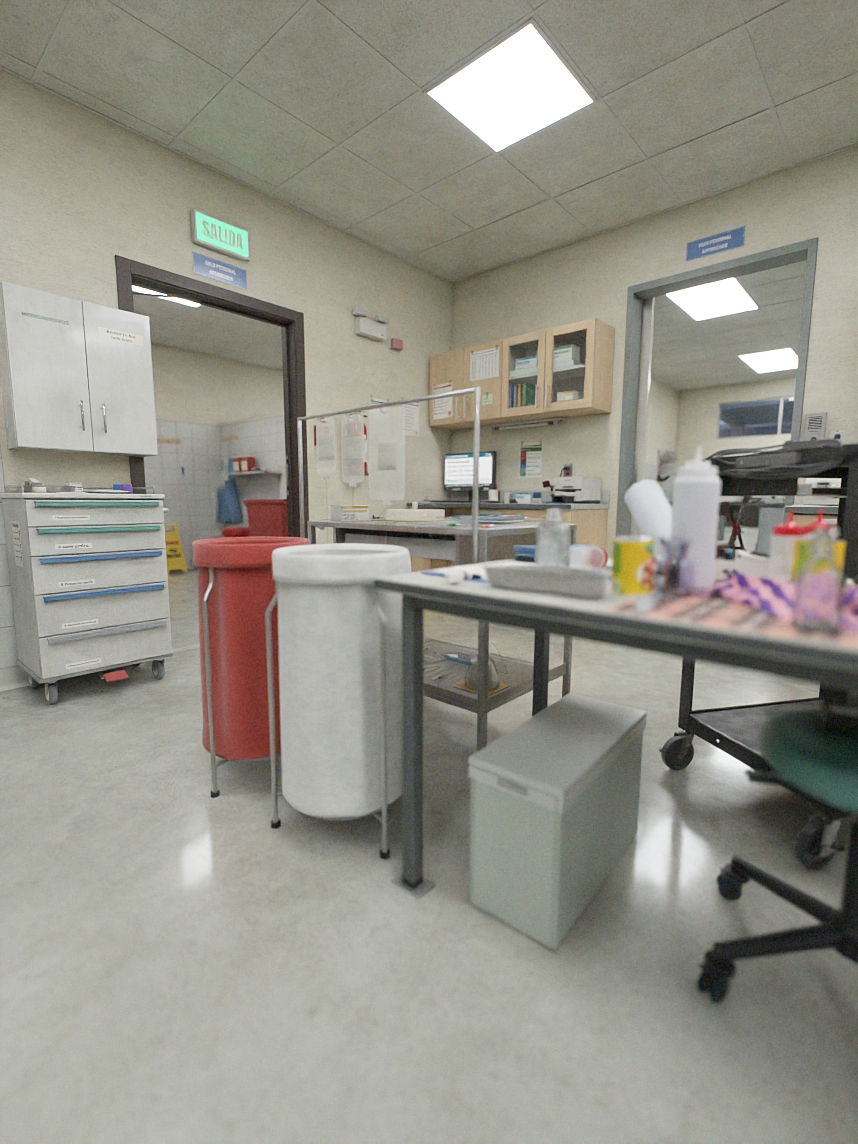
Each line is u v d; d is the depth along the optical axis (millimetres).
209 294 3141
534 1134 783
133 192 2811
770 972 1055
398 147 2902
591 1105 821
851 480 1246
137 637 2586
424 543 1761
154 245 2909
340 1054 895
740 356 7002
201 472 7141
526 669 1982
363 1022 950
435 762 1892
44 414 2451
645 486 1246
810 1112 813
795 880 1311
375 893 1261
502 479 4567
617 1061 886
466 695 1633
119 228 2779
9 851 1404
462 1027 941
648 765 1878
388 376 4256
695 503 1000
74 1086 844
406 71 2387
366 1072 867
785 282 4660
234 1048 903
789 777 922
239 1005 980
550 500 4262
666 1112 812
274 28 2173
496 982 1030
